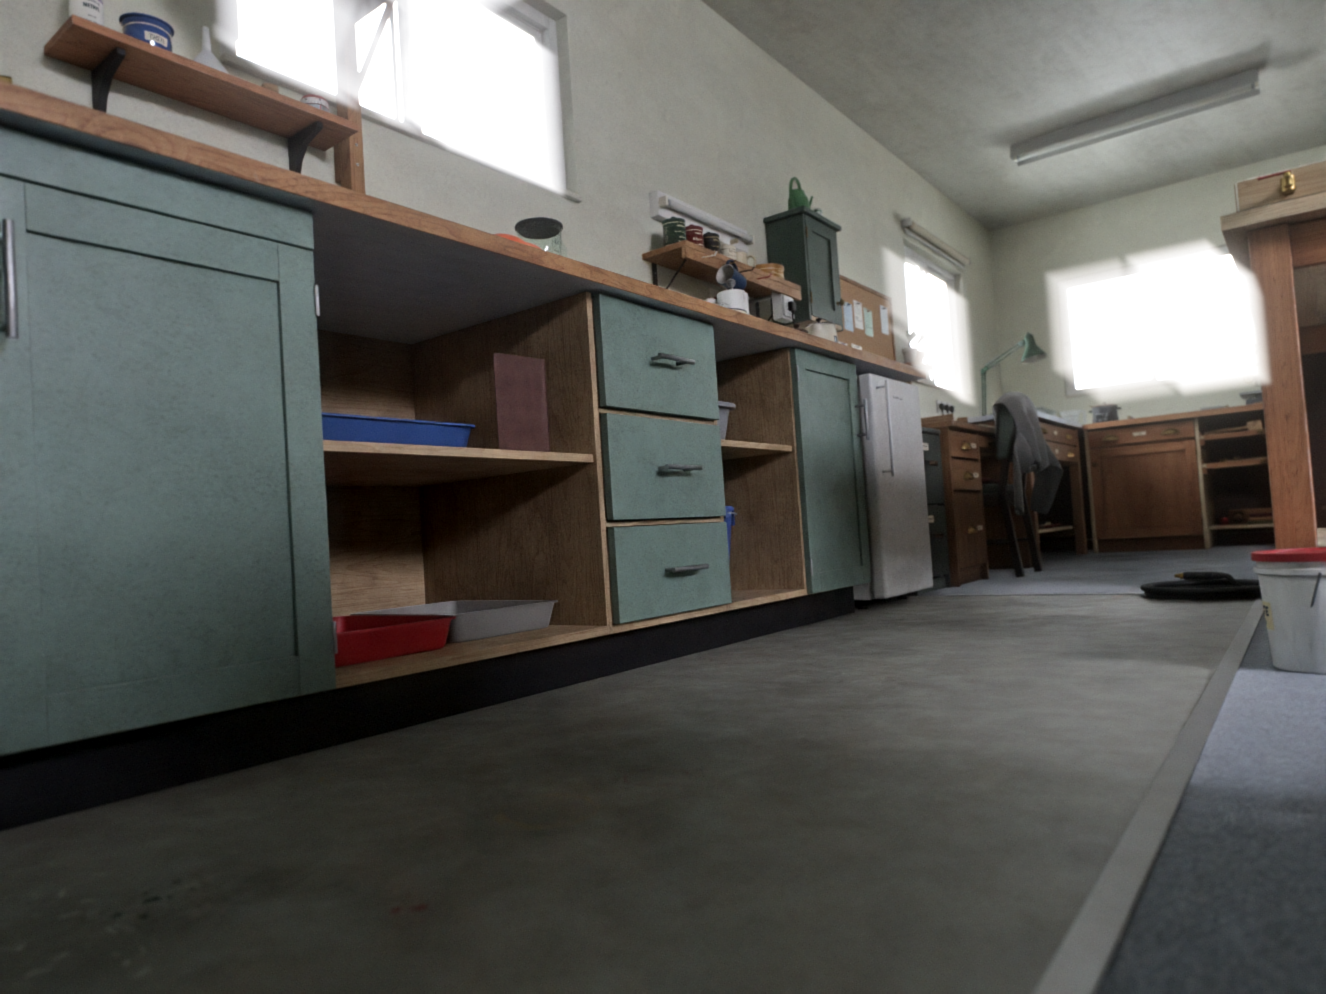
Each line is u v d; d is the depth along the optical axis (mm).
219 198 1252
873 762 1108
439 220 1523
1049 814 876
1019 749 1124
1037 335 6615
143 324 1165
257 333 1292
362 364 2177
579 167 2921
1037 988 552
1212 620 2210
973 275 6395
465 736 1419
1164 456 5580
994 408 4140
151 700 1132
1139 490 5670
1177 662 1662
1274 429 1656
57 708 1048
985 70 4340
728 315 2270
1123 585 3347
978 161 5452
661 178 3299
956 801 935
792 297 3667
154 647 1147
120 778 1159
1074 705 1355
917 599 3327
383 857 877
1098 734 1172
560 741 1339
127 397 1143
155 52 1693
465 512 2174
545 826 941
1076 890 697
